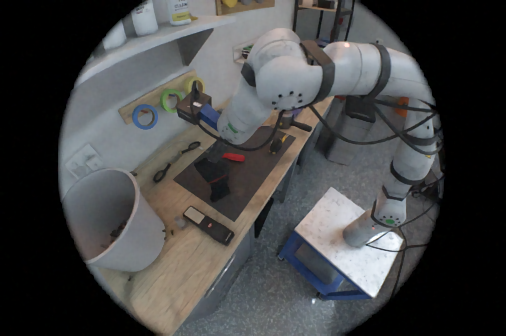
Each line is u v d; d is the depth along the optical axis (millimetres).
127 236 356
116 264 368
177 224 574
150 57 621
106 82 525
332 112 2571
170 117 839
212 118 351
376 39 2281
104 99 545
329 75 181
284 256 1137
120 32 378
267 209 1478
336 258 666
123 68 554
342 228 746
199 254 530
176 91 727
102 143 604
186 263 512
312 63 2354
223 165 583
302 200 1632
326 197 851
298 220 1506
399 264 1204
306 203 1611
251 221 600
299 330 988
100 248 477
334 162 1930
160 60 662
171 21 501
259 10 1011
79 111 483
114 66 523
